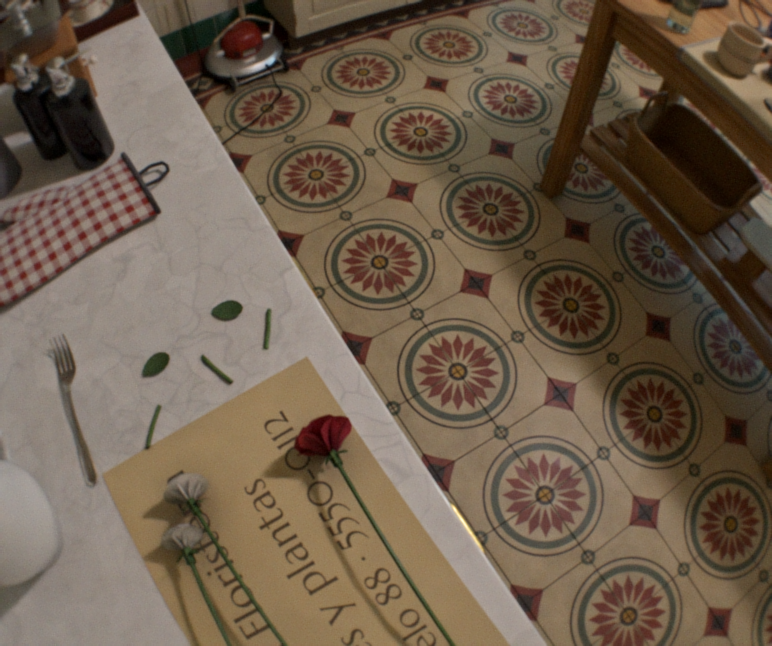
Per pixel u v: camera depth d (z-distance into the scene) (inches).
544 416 60.97
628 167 66.55
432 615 19.15
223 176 29.77
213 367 24.68
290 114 80.10
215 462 22.95
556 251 70.56
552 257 70.13
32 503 18.01
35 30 26.72
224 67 81.13
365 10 84.43
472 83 84.46
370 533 21.94
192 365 24.88
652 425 60.68
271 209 72.08
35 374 24.30
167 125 31.63
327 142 77.57
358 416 24.14
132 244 27.70
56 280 26.66
